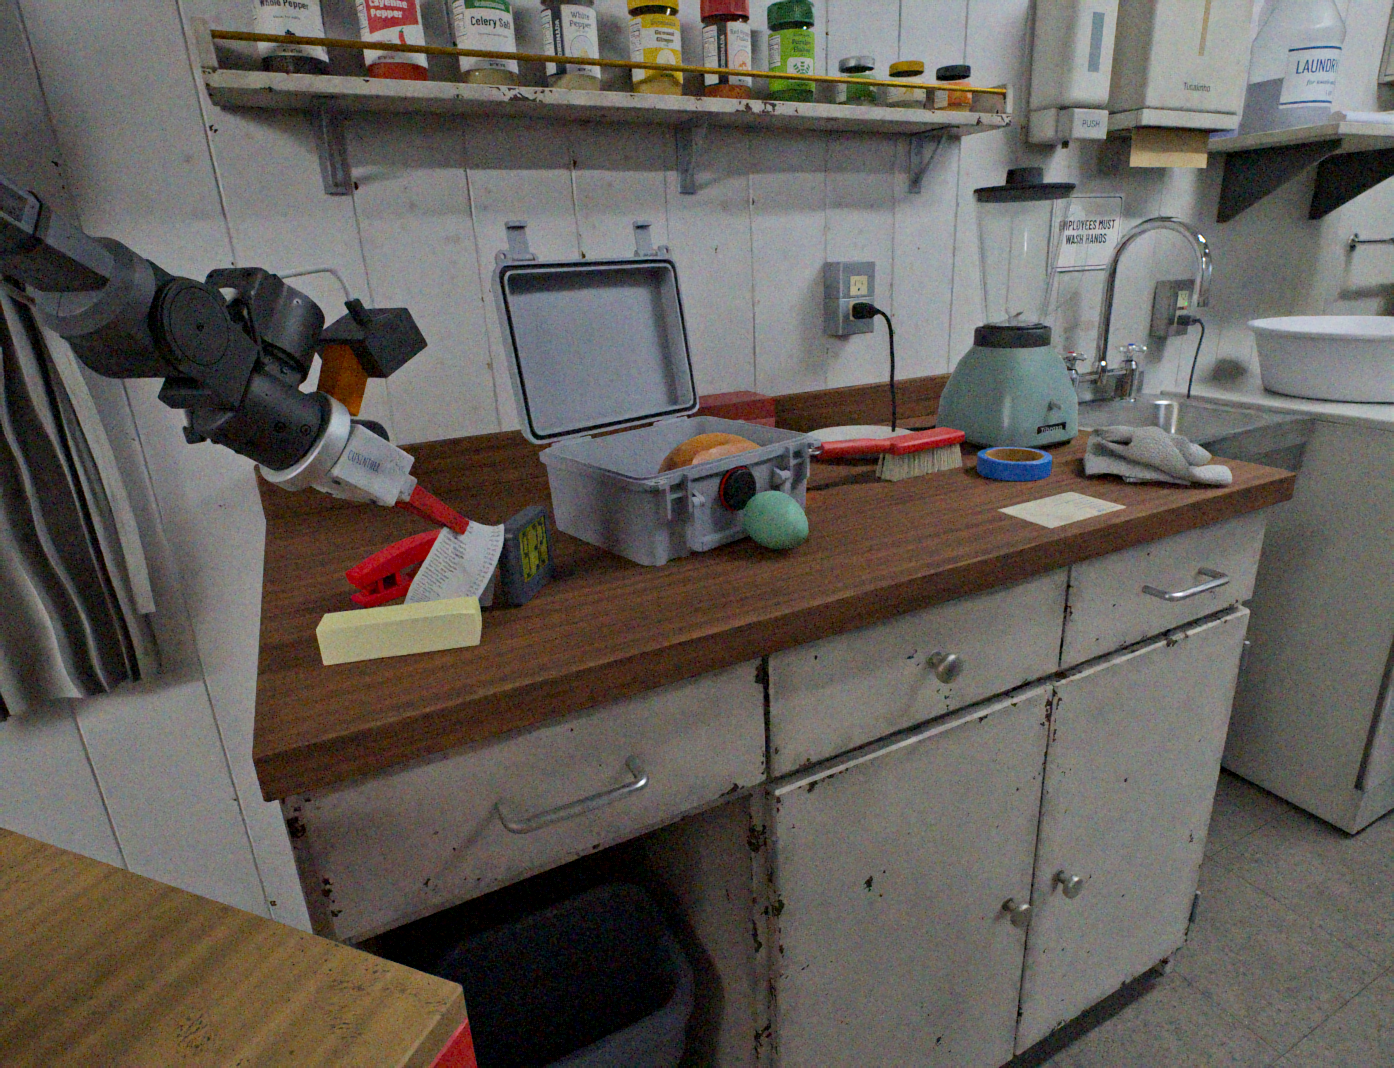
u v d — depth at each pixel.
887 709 0.813
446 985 0.308
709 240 1.204
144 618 0.967
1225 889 1.514
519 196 1.061
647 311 1.034
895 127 1.241
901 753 0.840
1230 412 1.559
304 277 0.971
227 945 0.330
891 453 1.055
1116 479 1.036
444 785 0.604
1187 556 0.997
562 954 1.056
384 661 0.634
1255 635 1.716
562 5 0.947
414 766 0.588
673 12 1.040
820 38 1.201
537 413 0.938
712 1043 1.039
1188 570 1.007
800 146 1.233
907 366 1.449
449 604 0.656
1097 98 1.366
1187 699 1.090
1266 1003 1.287
